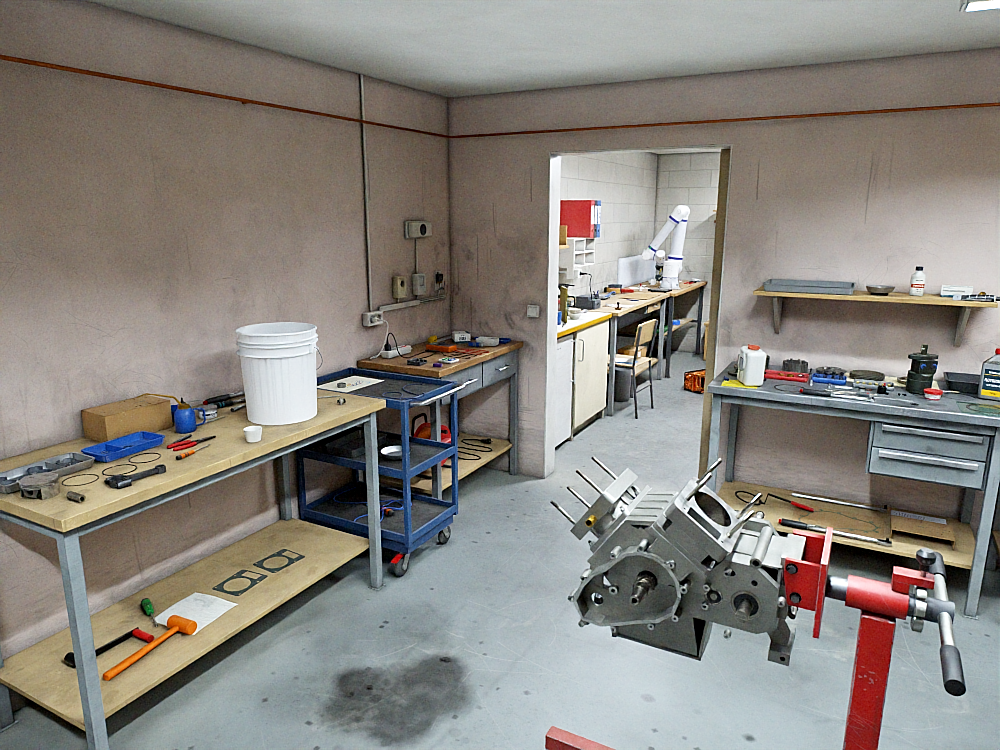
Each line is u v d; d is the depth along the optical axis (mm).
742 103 3548
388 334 3874
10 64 2189
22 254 2280
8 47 2179
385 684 2556
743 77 3522
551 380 4469
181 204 2776
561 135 4038
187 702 2462
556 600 3113
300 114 3280
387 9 2463
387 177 3902
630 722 2366
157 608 2651
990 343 3245
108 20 2443
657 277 8367
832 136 3386
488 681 2573
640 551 1453
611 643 2801
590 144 3967
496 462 4707
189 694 2503
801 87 3408
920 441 2962
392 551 3564
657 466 4766
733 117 3581
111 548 2670
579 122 3972
